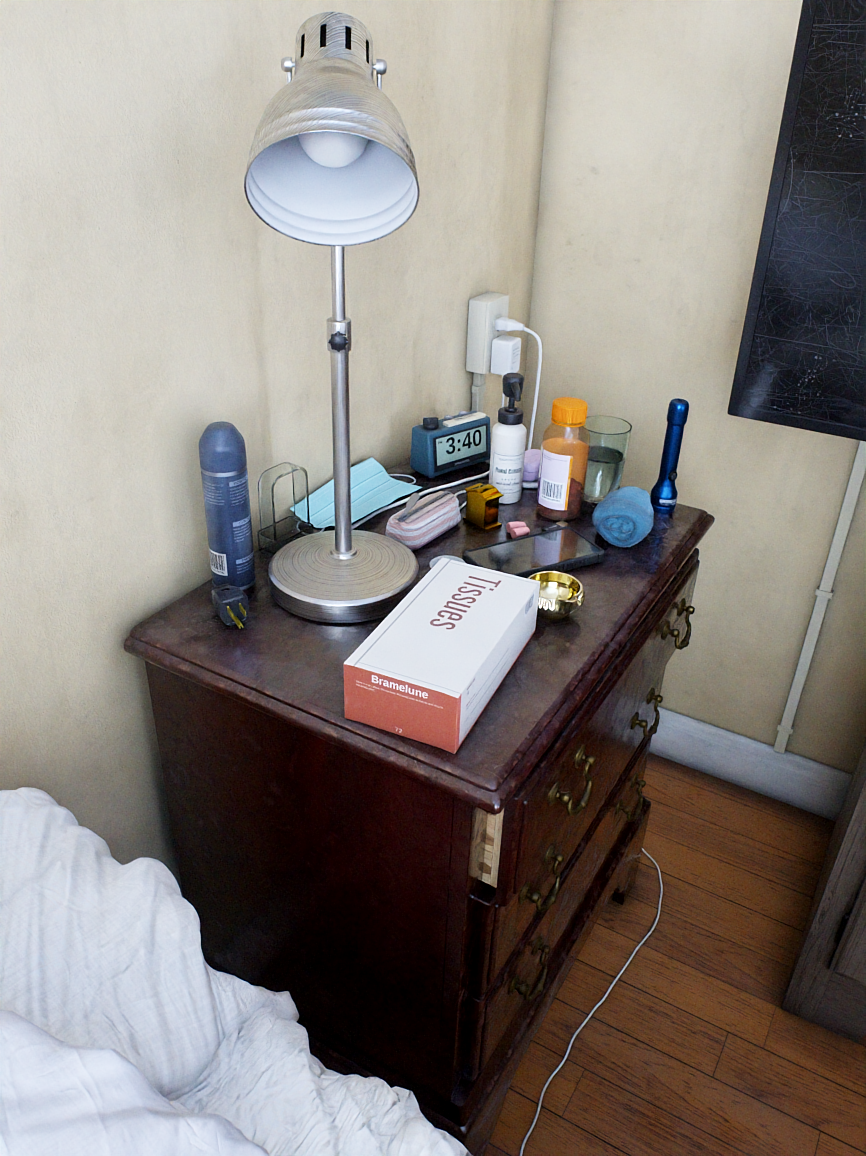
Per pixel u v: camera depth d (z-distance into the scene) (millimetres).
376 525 1169
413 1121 578
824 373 1080
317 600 961
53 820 713
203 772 1009
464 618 873
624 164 1452
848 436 1100
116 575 946
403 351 1311
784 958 1475
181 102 844
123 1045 552
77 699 947
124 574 956
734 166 1371
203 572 1066
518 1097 1267
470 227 1375
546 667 914
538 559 1078
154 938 618
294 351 1096
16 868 644
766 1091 1281
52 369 807
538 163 1507
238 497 969
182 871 1133
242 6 872
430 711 788
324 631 958
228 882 1085
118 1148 440
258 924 1092
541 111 1465
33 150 729
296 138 791
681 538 1162
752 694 1742
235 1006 642
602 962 1462
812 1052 1333
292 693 866
